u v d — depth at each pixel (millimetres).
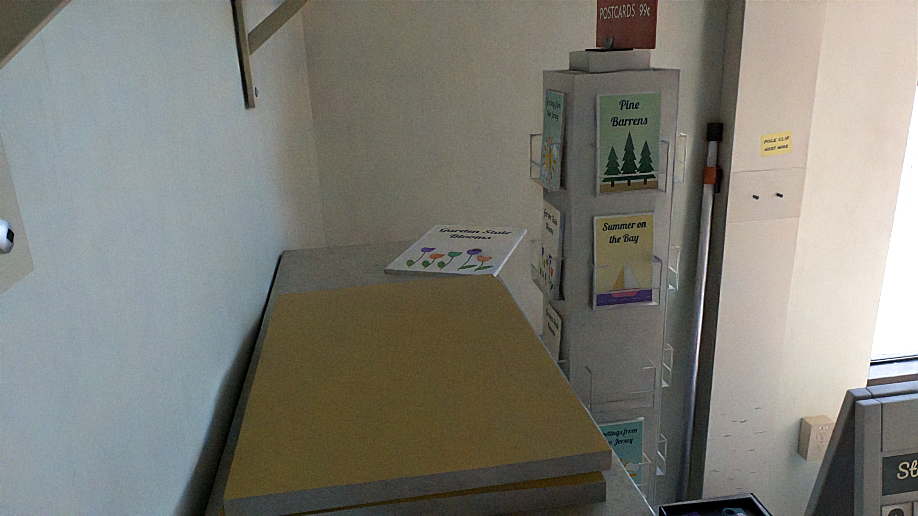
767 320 1683
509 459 302
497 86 1473
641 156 1044
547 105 1132
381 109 1450
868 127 1640
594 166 1053
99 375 215
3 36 135
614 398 1190
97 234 223
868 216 1716
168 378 286
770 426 1786
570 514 299
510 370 383
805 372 1836
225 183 443
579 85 1011
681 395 1796
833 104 1608
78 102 217
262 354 414
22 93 181
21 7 134
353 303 488
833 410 1891
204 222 375
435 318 454
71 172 207
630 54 1043
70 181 206
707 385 1739
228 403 395
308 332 443
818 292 1763
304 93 1257
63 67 208
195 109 377
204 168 387
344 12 1379
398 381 375
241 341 451
